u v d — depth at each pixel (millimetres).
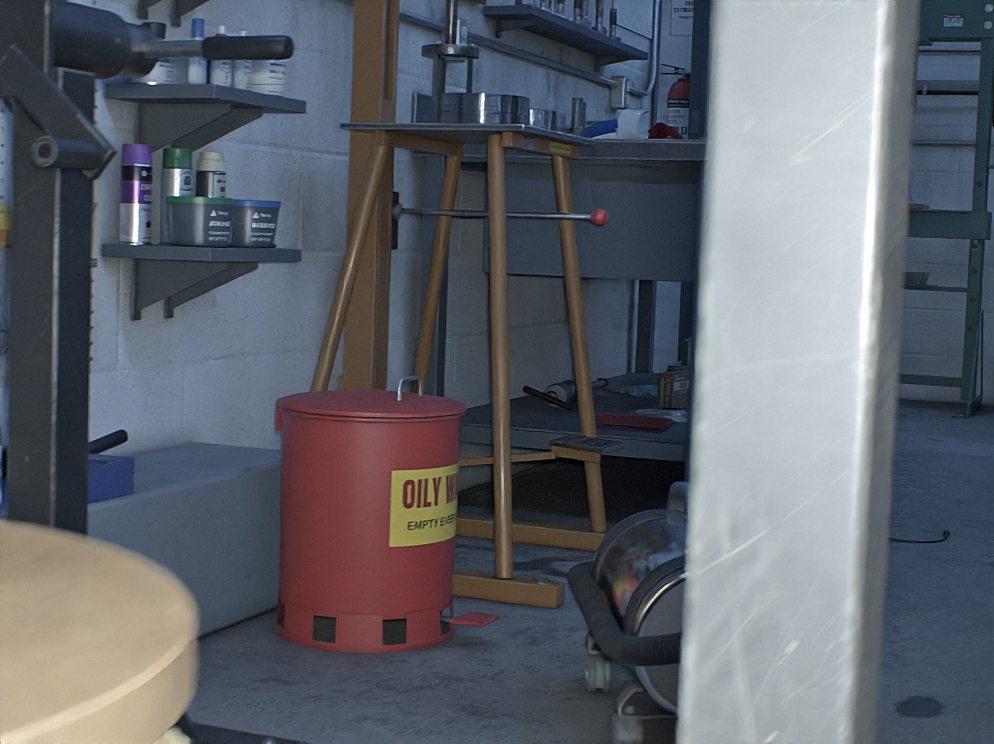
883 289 435
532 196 3662
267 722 2129
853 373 431
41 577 410
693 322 3508
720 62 440
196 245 2597
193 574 2502
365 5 3199
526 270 3679
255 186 3079
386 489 2489
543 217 3179
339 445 2483
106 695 311
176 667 346
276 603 2753
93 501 2260
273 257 2744
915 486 4505
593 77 4800
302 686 2304
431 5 3759
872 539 447
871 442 434
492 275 2939
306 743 1617
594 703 2276
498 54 4158
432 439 2521
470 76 3418
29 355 1594
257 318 3119
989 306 7013
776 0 433
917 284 6668
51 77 1438
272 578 2735
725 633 449
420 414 2491
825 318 433
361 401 2524
